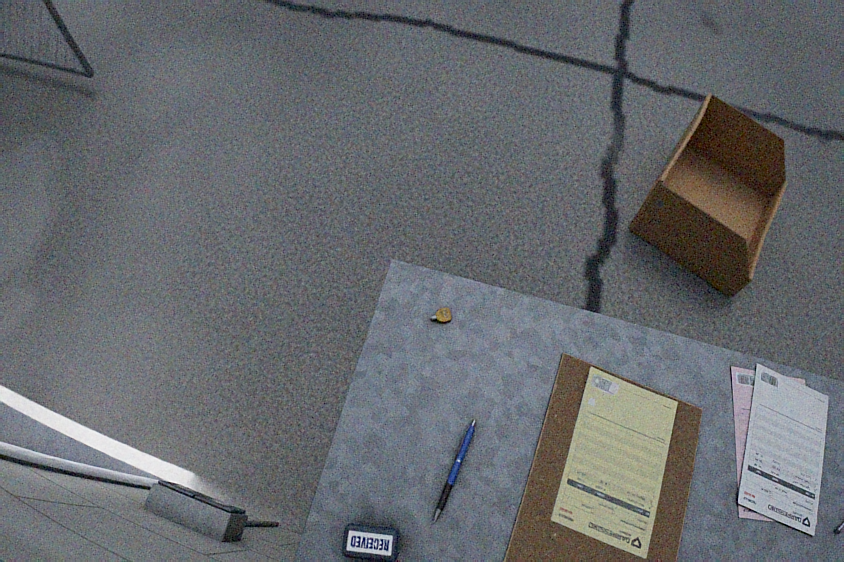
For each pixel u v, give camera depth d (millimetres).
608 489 609
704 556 575
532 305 723
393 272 744
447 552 579
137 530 640
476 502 605
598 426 643
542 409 656
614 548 579
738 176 1995
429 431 642
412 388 666
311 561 572
